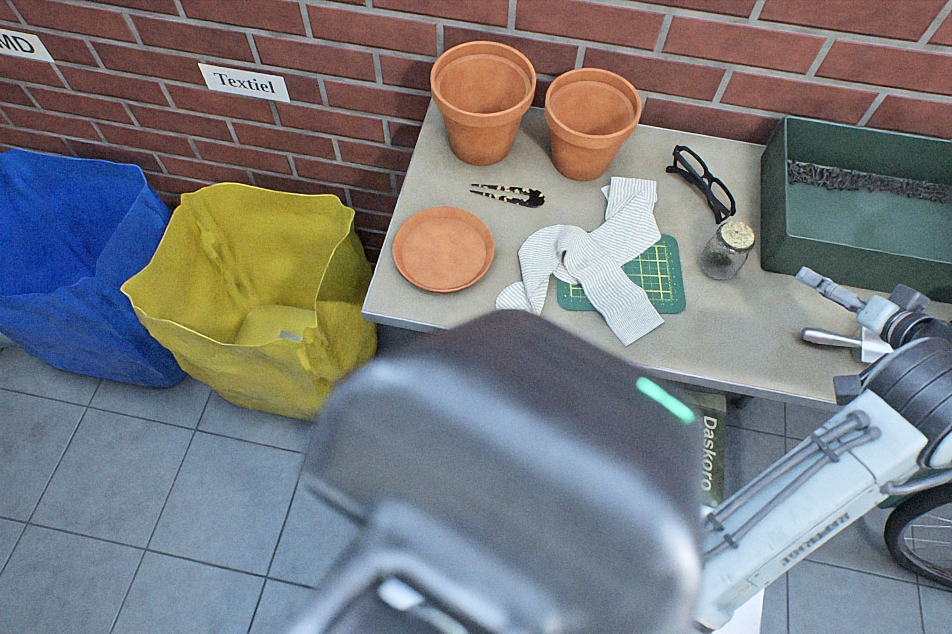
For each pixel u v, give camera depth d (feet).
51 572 5.046
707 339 2.958
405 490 0.351
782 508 1.381
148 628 4.878
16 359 5.858
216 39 3.707
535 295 2.993
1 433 5.544
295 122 4.181
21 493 5.317
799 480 1.371
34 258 5.445
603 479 0.321
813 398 2.837
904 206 3.311
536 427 0.333
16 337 5.025
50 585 5.004
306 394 4.942
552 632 0.326
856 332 2.931
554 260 3.071
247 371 4.710
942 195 3.348
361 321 5.227
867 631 4.963
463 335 0.402
